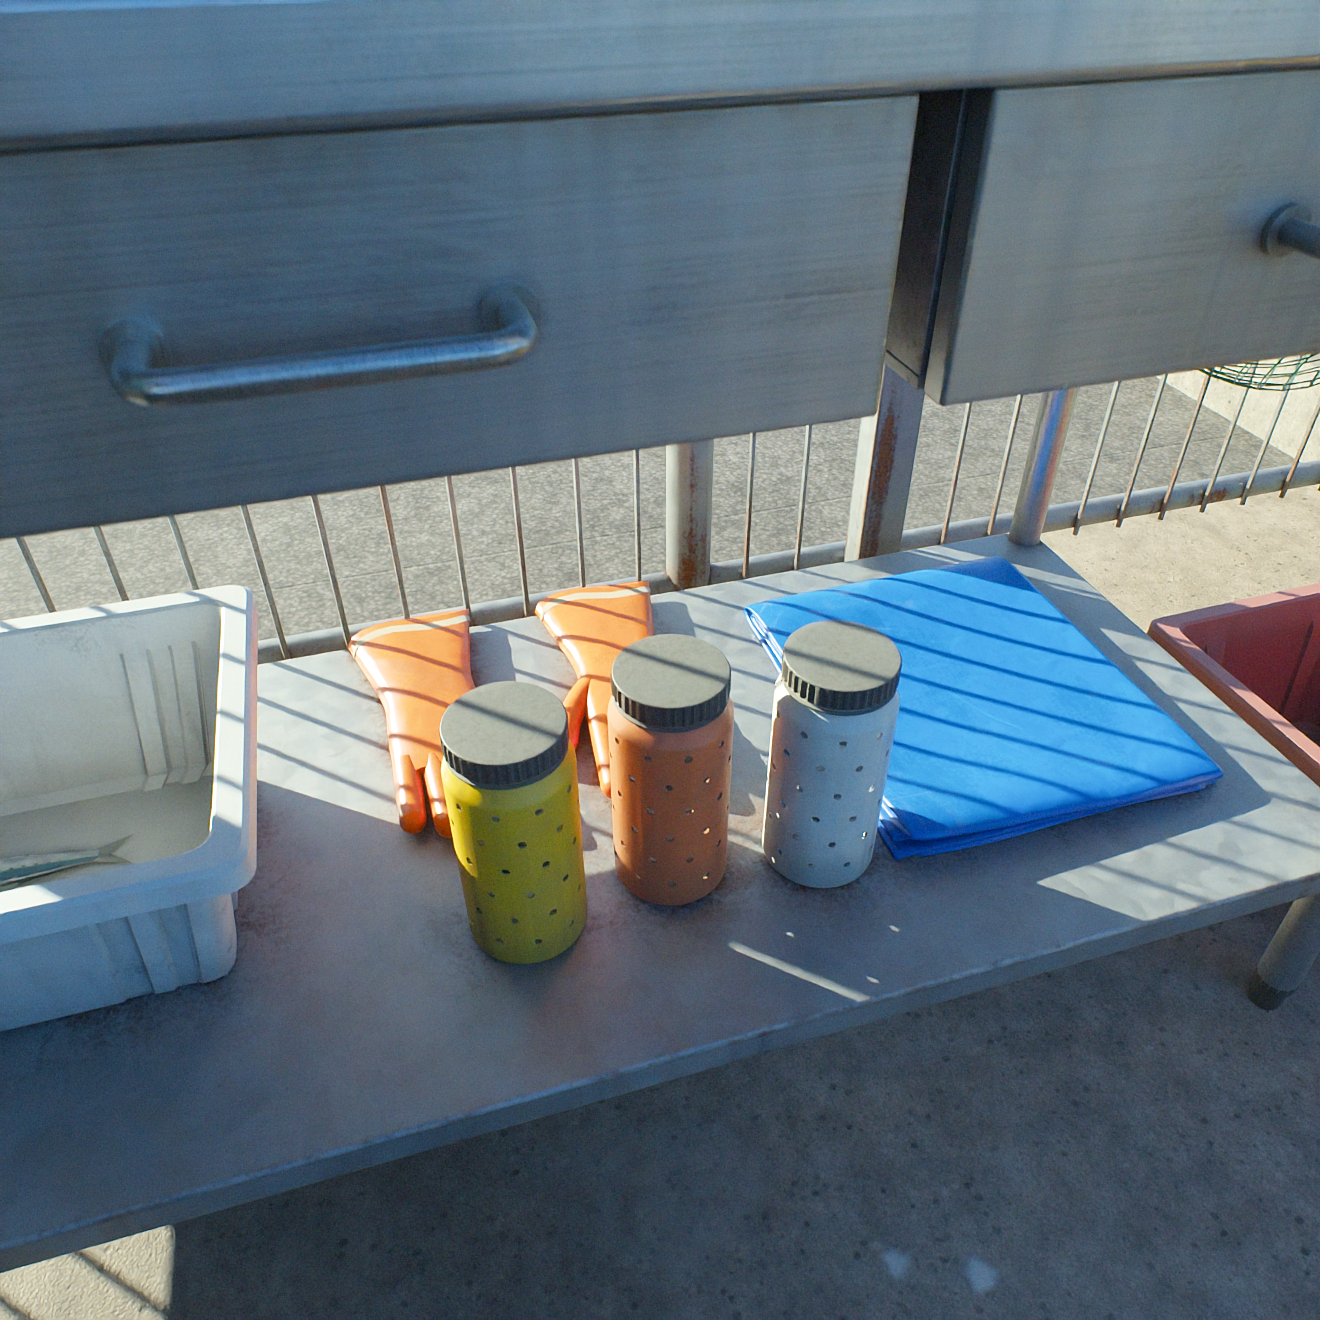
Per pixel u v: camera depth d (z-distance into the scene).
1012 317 0.451
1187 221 0.448
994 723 0.989
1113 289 0.457
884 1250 0.851
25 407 0.356
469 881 0.752
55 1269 0.842
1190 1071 0.974
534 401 0.409
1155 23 0.363
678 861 0.803
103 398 0.361
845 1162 0.908
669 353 0.414
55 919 0.637
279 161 0.334
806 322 0.423
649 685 0.730
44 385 0.353
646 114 0.359
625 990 0.778
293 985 0.783
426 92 0.310
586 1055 0.737
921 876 0.864
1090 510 1.534
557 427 0.418
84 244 0.332
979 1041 0.999
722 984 0.782
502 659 1.097
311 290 0.360
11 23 0.273
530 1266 0.842
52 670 0.875
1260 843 0.891
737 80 0.334
